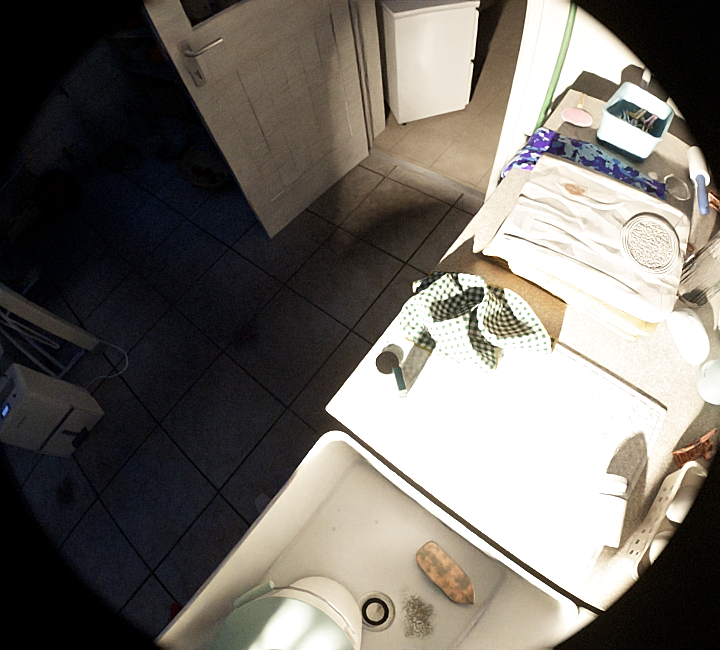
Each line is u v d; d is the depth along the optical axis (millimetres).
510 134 1356
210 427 1472
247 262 1846
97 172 2514
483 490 453
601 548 394
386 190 1929
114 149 2617
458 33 1674
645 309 459
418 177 1944
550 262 520
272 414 1461
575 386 494
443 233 1747
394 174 1980
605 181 573
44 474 1466
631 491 418
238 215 2015
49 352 1790
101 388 1635
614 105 687
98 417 1517
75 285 1985
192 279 1850
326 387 1479
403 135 2125
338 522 767
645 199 543
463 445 483
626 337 512
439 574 652
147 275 1916
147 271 1926
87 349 1636
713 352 478
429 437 494
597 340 522
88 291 1942
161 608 1158
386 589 691
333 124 1713
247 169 1493
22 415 1161
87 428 1489
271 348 1598
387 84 2090
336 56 1455
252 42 1142
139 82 2515
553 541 410
